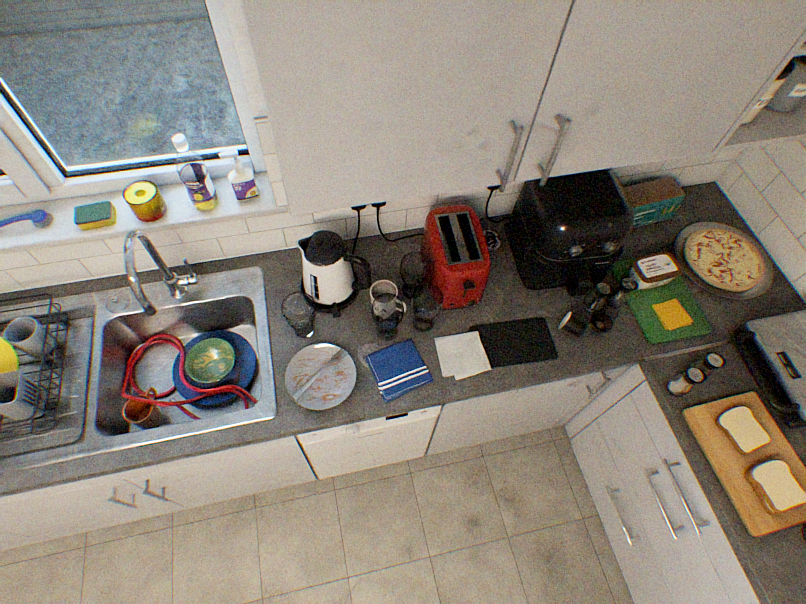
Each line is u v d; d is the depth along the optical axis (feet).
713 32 2.897
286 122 2.777
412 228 5.532
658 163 5.533
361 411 4.463
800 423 4.412
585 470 6.596
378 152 3.115
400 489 6.970
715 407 4.523
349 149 3.043
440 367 4.703
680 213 5.775
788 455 4.322
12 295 4.958
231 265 5.219
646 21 2.734
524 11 2.525
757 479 4.126
